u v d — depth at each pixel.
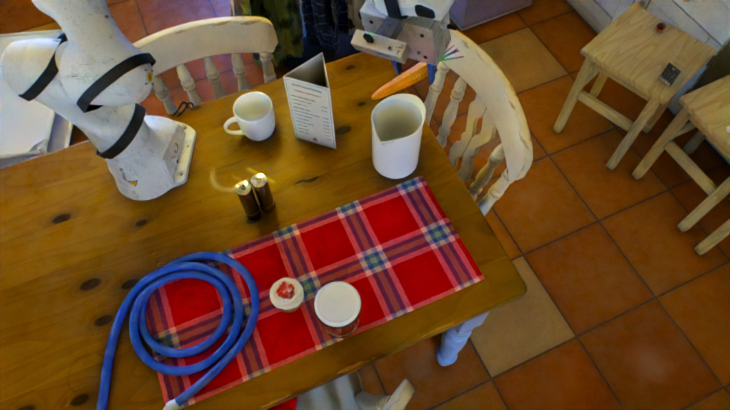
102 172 1.248
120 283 1.112
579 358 1.775
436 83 1.451
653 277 1.913
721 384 1.731
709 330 1.817
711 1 1.892
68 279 1.117
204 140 1.291
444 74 1.431
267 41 1.402
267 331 1.056
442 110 2.299
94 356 1.038
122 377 1.018
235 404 0.991
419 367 1.766
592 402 1.706
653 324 1.829
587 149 2.190
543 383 1.737
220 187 1.225
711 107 1.719
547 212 2.048
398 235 1.157
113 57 0.899
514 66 2.419
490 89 1.277
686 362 1.765
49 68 0.891
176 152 1.239
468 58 1.316
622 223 2.021
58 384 1.012
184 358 1.033
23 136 1.964
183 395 0.981
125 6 2.643
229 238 1.160
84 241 1.160
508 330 1.824
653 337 1.807
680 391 1.720
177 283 1.109
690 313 1.846
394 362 1.775
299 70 1.131
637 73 1.794
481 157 2.176
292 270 1.120
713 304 1.861
